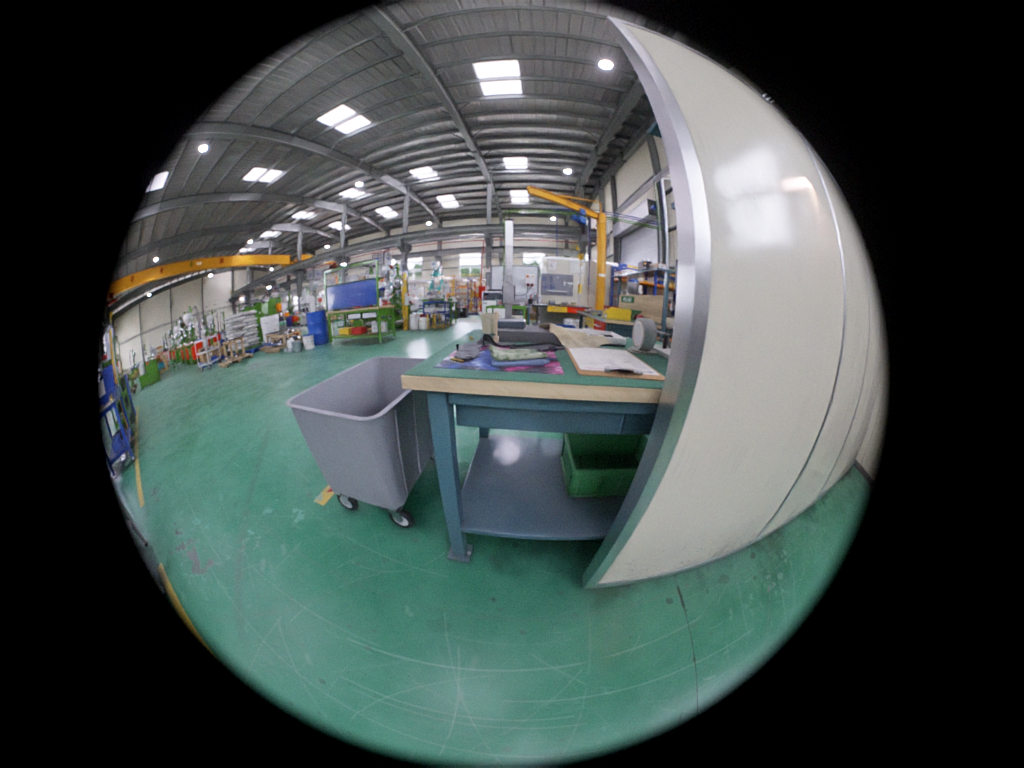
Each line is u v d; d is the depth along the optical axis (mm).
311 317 4867
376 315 4798
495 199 12974
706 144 174
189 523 360
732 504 429
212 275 11857
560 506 805
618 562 548
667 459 402
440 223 16893
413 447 926
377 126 4573
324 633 337
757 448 362
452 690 255
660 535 490
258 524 666
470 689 264
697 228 255
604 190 9659
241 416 1602
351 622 426
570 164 8699
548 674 311
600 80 2293
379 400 1334
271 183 5113
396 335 6005
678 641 277
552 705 186
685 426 379
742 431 358
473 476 976
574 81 2562
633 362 608
